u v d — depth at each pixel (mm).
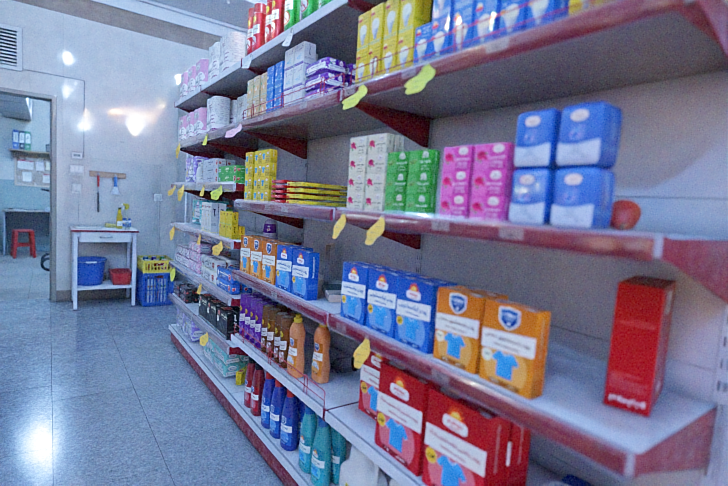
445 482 1121
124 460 1977
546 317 931
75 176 4548
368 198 1393
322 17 1585
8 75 4151
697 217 1000
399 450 1272
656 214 1068
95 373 2879
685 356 1019
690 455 894
